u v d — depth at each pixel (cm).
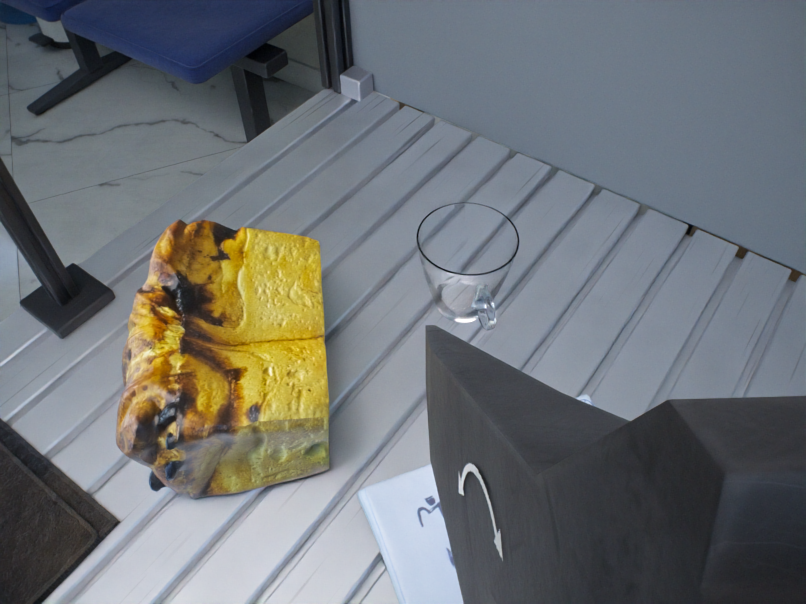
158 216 66.6
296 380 44.0
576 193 68.0
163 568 44.7
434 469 9.5
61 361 55.5
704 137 58.2
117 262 62.6
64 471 49.2
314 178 71.5
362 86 77.3
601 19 56.9
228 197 69.3
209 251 50.1
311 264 51.0
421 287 60.2
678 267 61.4
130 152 192.1
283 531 46.2
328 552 45.3
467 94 71.5
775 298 59.0
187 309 46.0
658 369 54.4
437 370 8.7
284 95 209.2
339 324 58.3
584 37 59.0
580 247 63.2
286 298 48.8
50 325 56.4
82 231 171.6
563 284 60.3
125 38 147.8
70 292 57.7
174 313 45.4
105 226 172.6
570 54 60.9
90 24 152.4
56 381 54.7
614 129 63.3
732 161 58.0
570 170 69.7
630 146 63.4
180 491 45.7
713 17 51.2
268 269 50.2
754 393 52.8
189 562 45.0
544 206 66.8
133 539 47.1
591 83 61.5
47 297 58.4
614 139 64.0
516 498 5.6
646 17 54.4
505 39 64.1
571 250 62.9
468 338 56.7
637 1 54.0
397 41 72.6
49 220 174.4
